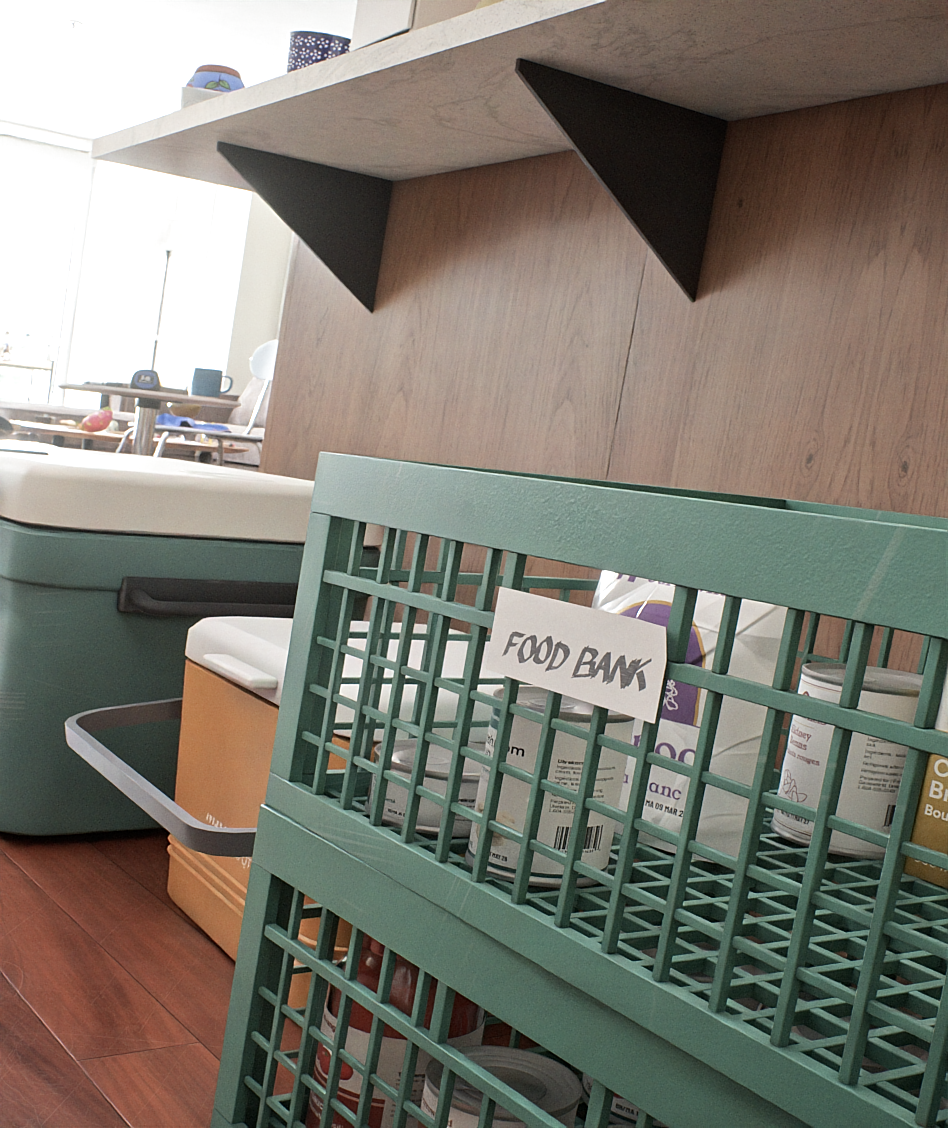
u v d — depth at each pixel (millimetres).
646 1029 538
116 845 1350
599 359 1426
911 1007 573
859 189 1170
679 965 582
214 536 1338
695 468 1304
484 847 628
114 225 8991
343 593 788
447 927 644
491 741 677
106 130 8843
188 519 1317
